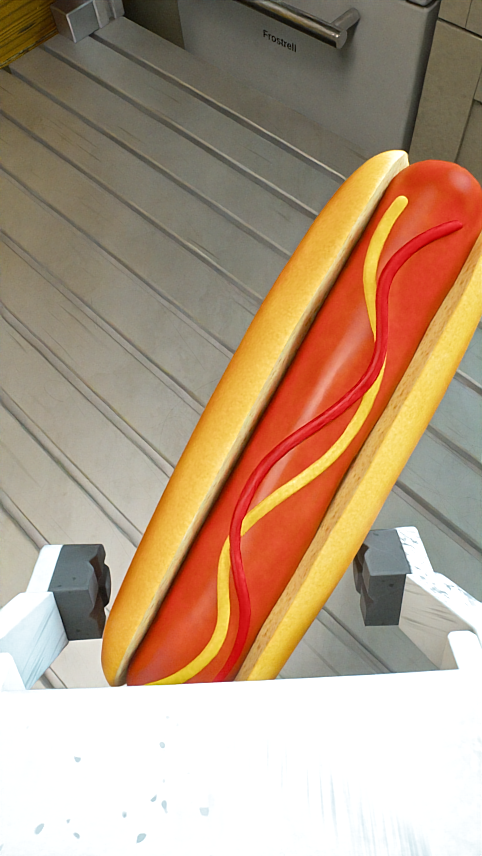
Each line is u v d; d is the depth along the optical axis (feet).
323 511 0.441
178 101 2.150
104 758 0.301
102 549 0.488
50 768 0.297
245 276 1.777
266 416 0.446
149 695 0.332
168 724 0.315
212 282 1.776
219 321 1.713
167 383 1.682
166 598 0.456
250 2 2.443
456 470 1.469
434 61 2.314
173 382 1.682
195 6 2.971
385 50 2.386
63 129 2.130
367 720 0.311
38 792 0.288
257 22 2.760
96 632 0.465
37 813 0.279
